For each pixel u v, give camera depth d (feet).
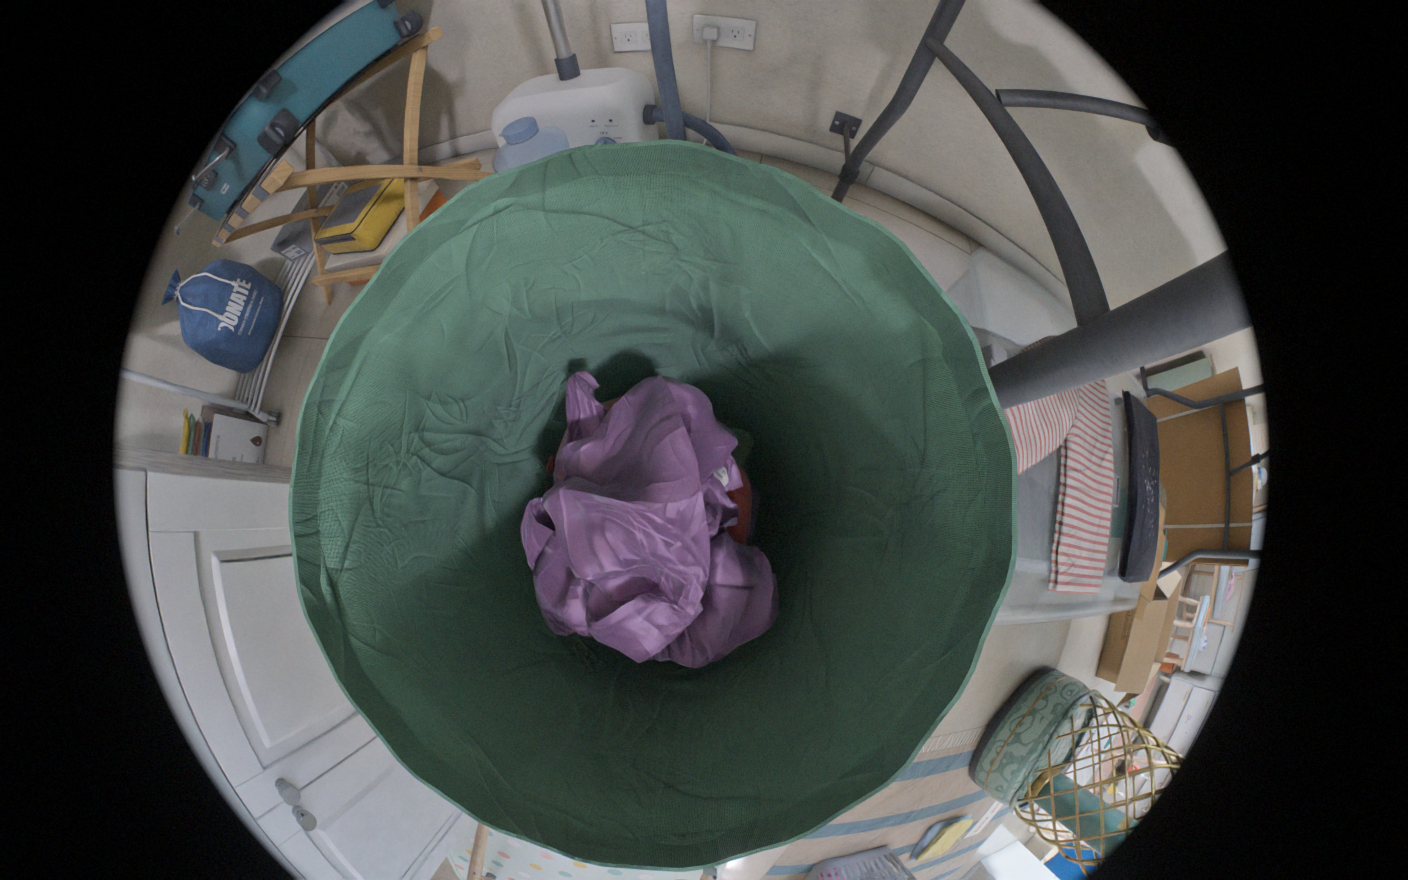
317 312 1.863
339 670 0.271
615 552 0.584
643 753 0.520
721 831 0.307
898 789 1.497
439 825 0.869
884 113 0.805
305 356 1.817
